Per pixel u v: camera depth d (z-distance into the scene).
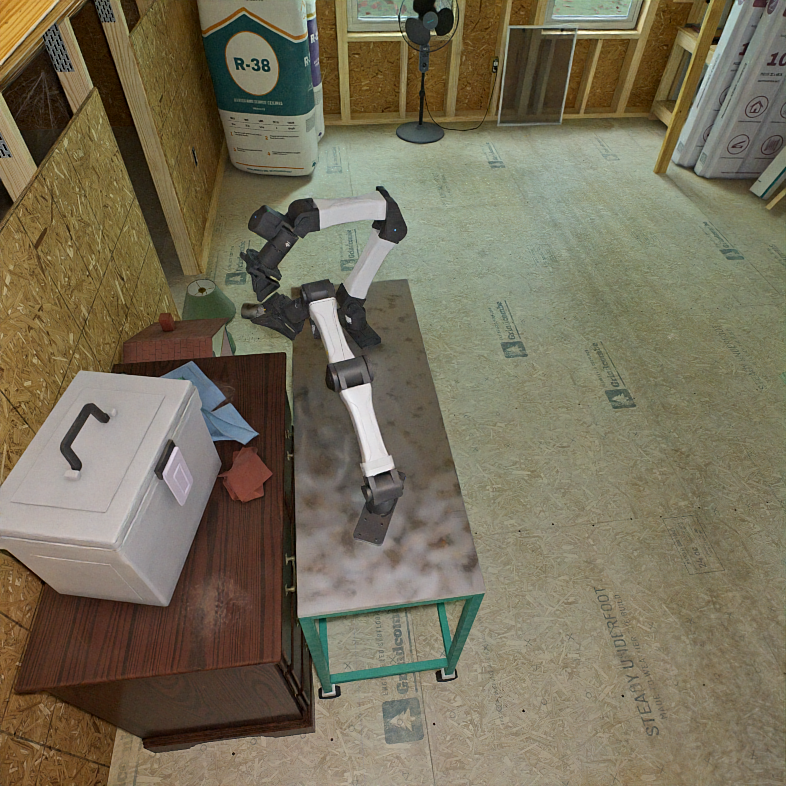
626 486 2.243
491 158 4.208
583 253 3.367
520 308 2.997
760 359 2.766
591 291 3.112
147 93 2.398
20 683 0.980
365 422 1.157
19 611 1.207
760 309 3.037
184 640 1.038
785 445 2.400
